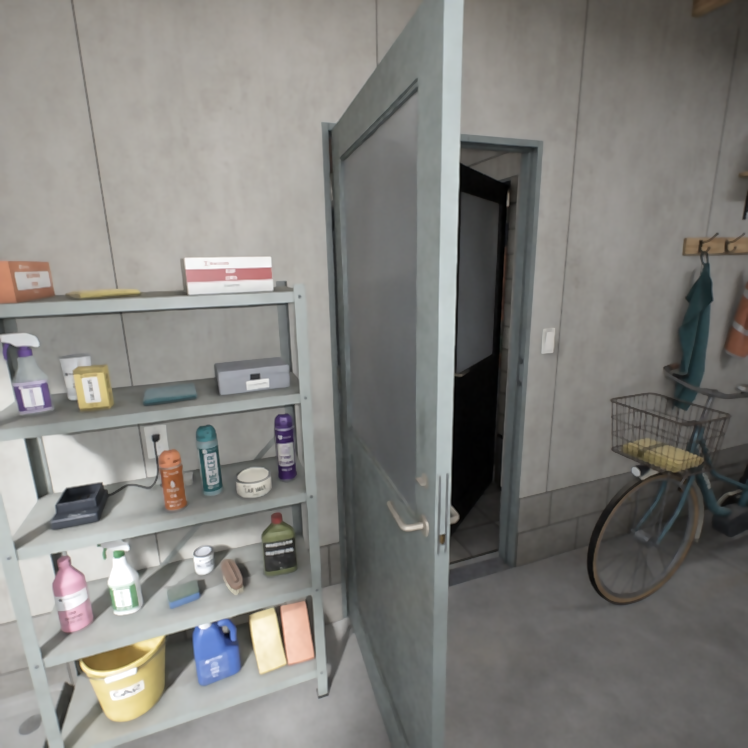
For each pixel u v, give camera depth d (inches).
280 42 55.83
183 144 54.63
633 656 70.30
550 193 74.57
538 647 72.32
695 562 91.43
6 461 55.54
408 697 49.85
